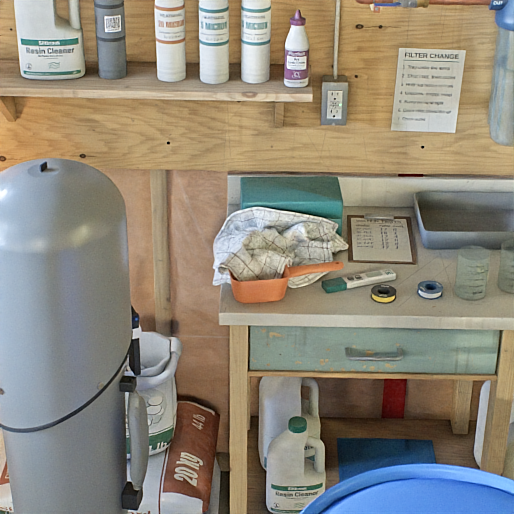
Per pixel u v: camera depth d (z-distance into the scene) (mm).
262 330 2543
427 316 2502
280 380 2952
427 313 2511
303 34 2596
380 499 1921
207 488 2908
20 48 2630
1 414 2296
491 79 2787
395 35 2736
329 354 2572
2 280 2125
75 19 2623
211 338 3175
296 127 2847
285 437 2822
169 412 2880
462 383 3113
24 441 2325
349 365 2585
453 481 1977
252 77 2659
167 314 3127
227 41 2629
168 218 3015
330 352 2569
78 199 2132
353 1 2698
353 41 2744
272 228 2735
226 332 3157
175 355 2858
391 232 2807
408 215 2892
